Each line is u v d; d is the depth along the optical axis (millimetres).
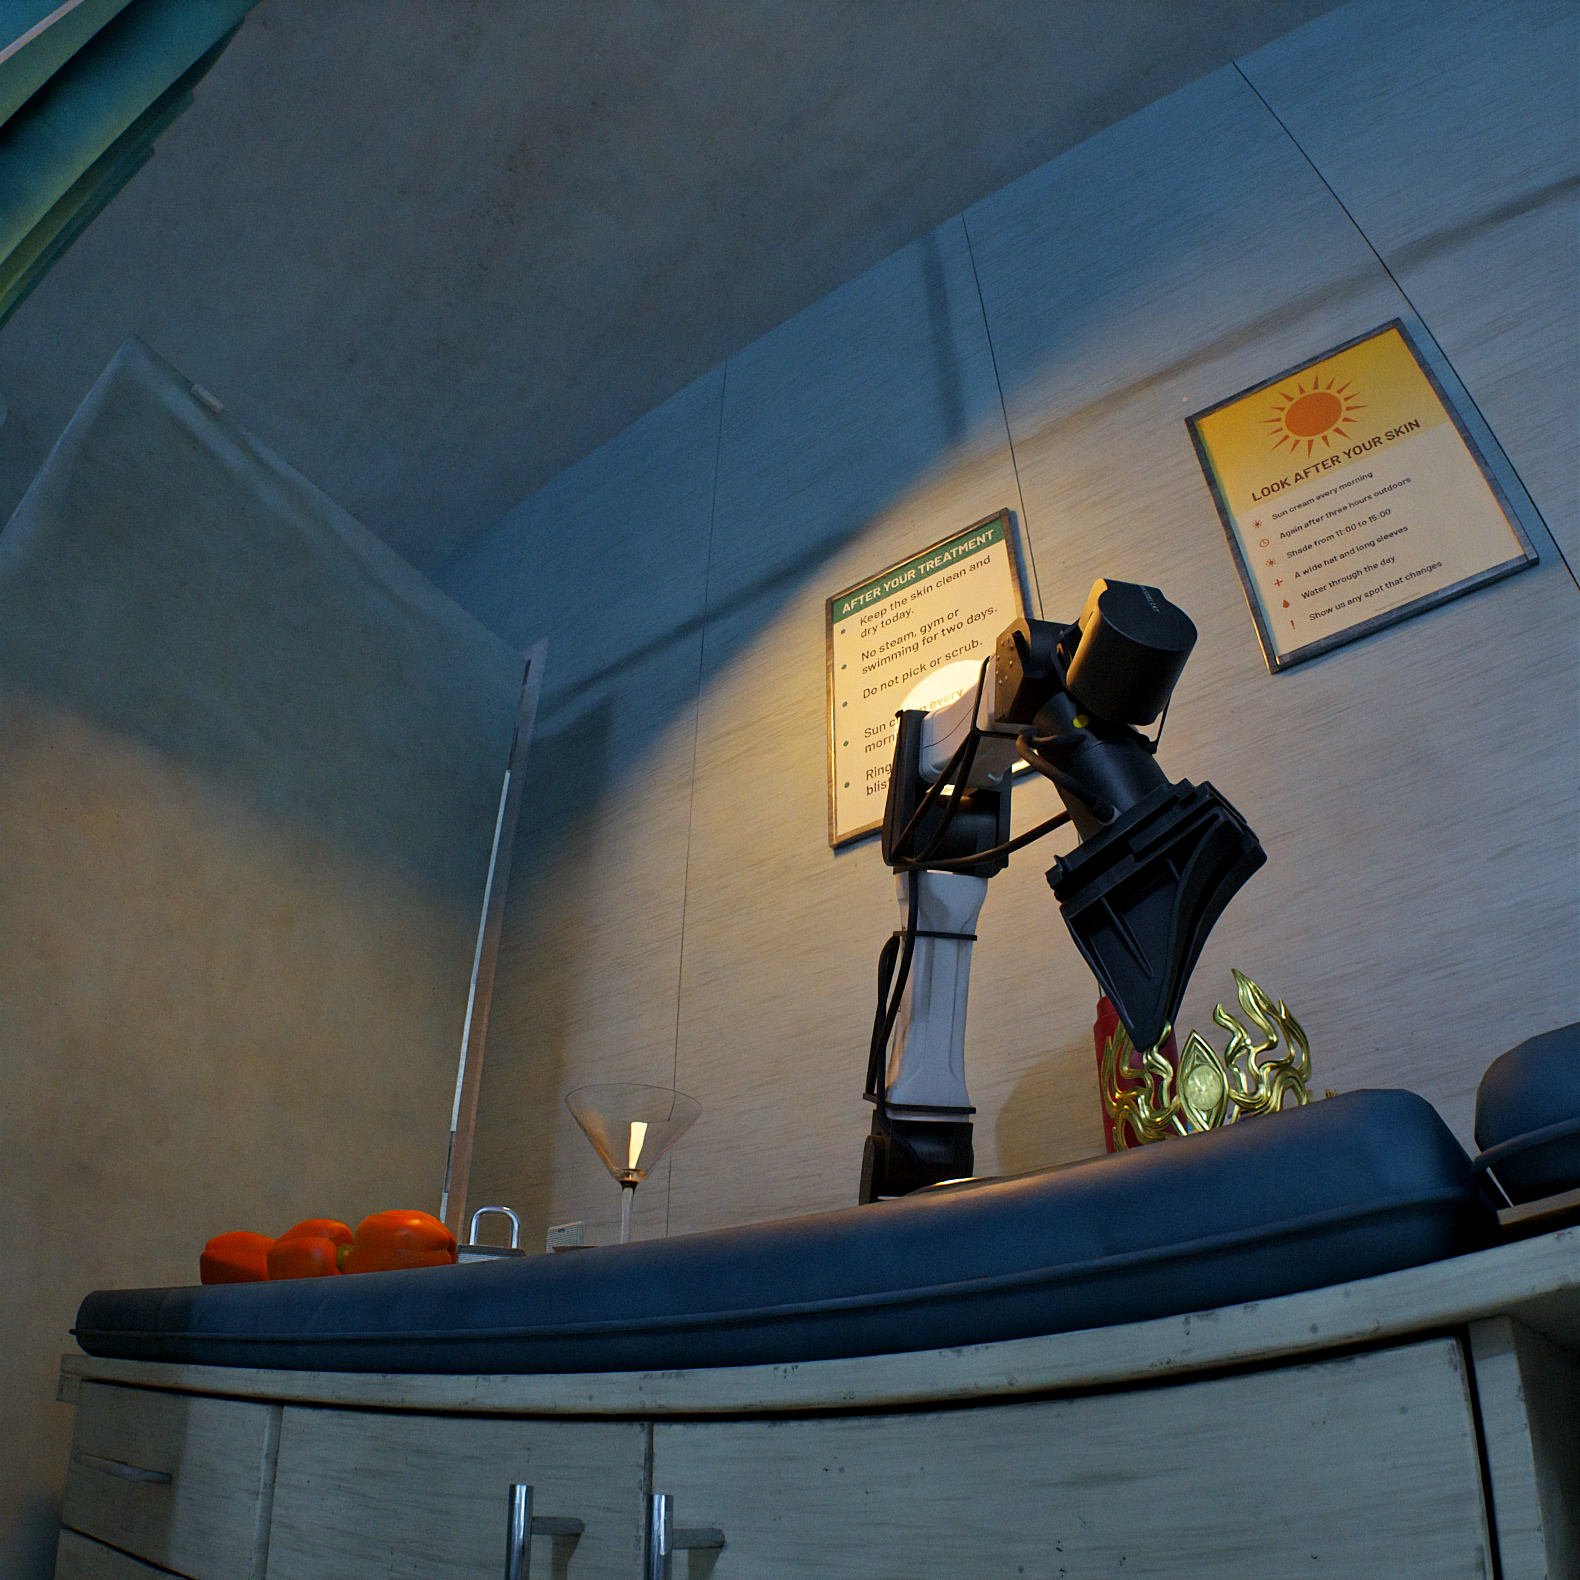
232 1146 1376
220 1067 1401
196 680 1549
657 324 2317
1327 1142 372
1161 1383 418
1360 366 1300
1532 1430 310
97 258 2063
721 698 1817
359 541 1938
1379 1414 324
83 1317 932
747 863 1599
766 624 1834
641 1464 497
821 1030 1376
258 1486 669
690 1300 511
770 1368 467
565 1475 520
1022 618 691
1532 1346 375
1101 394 1590
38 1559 933
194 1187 1304
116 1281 1161
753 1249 507
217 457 1686
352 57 1774
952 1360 418
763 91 1884
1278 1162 379
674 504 2220
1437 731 1049
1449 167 1352
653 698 1940
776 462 2054
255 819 1580
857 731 1573
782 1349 481
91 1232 1157
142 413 1564
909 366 1935
